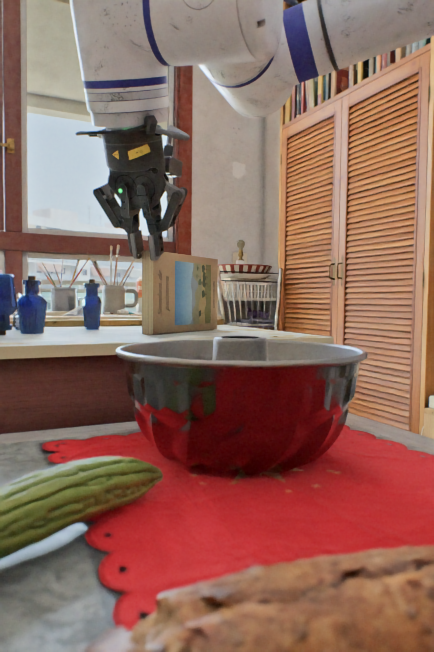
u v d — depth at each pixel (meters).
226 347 0.440
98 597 0.242
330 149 2.095
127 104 0.584
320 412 0.384
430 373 1.675
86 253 2.361
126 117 0.593
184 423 0.381
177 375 0.370
